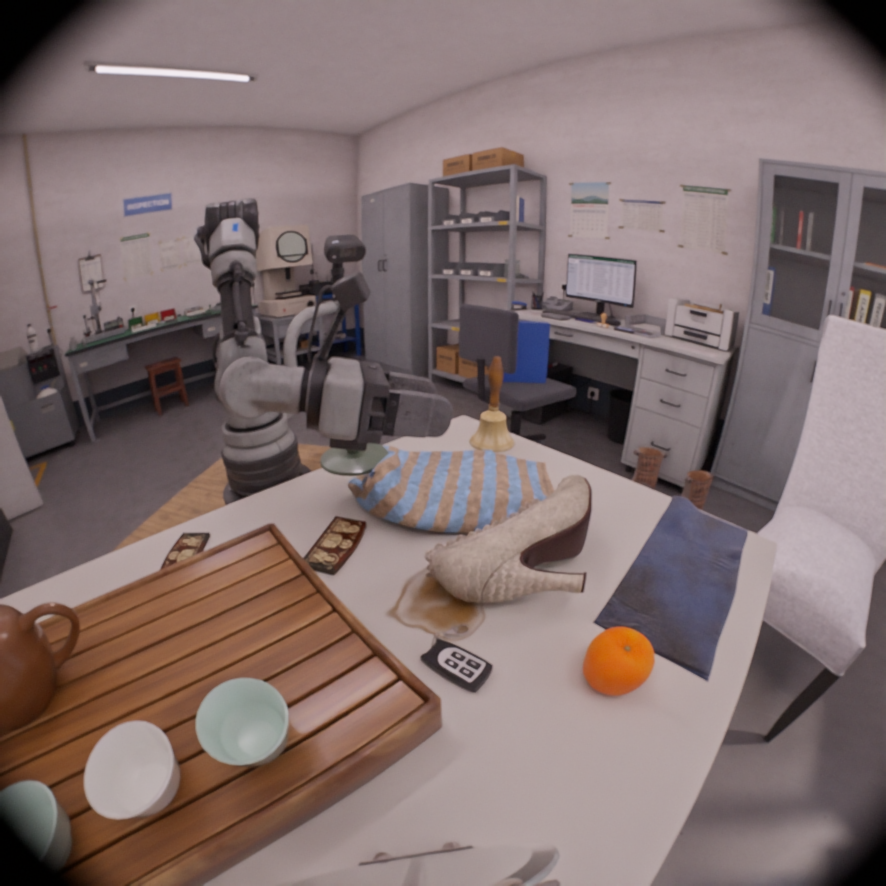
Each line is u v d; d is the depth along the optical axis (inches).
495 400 27.12
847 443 30.56
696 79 56.15
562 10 52.14
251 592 12.95
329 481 23.74
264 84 80.93
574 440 98.19
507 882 2.66
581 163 87.82
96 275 95.15
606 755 9.13
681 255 79.93
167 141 93.17
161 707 8.01
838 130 41.06
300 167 135.95
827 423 32.72
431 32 64.49
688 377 66.07
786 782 22.64
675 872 18.39
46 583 12.90
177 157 98.90
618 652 10.96
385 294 139.16
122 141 81.69
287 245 128.65
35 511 60.25
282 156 128.09
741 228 66.25
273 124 115.28
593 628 13.95
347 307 12.02
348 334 187.71
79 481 73.87
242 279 12.38
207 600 12.26
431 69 85.44
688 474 64.56
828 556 26.45
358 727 8.75
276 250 126.02
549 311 93.08
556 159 92.27
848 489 30.69
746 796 22.79
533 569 14.69
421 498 20.08
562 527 15.82
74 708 7.06
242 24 49.95
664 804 7.30
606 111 75.57
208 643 10.58
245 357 12.37
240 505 21.01
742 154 58.12
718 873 17.32
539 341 75.81
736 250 69.32
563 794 8.15
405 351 141.05
